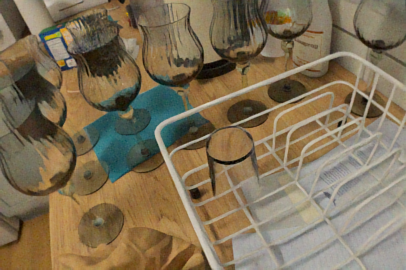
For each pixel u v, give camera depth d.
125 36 0.869
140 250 0.314
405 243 0.288
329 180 0.375
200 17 0.529
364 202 0.245
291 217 0.352
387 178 0.335
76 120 0.597
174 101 0.569
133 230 0.330
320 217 0.320
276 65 0.596
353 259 0.293
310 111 0.479
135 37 0.845
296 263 0.308
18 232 1.505
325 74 0.543
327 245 0.313
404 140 0.392
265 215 0.362
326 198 0.357
